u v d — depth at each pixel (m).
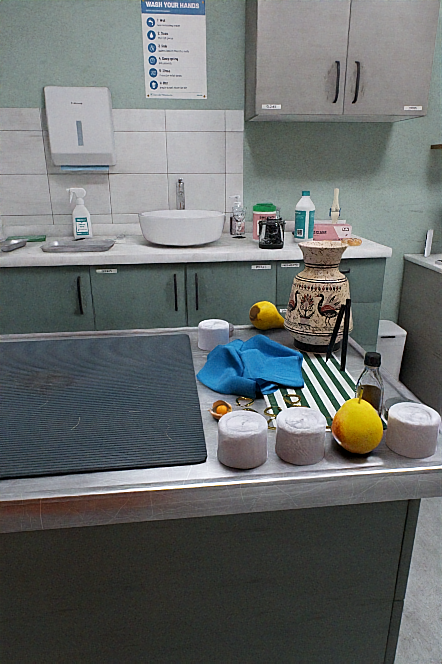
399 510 0.657
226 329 0.996
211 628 0.691
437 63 2.401
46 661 0.675
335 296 0.927
